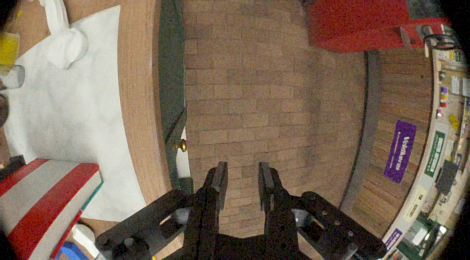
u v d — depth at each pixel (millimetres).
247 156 1217
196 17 892
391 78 949
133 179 174
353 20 604
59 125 133
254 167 1255
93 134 149
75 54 107
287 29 1026
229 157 1188
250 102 1115
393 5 303
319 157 1392
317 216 63
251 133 1176
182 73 777
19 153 110
